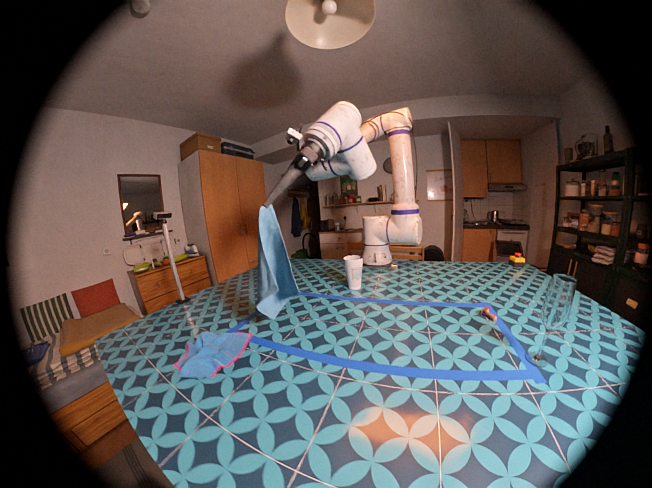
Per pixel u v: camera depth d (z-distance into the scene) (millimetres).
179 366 381
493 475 127
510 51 758
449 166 2267
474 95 1454
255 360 430
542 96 1108
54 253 762
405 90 1576
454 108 1595
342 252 2904
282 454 209
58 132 652
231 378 365
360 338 501
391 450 205
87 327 749
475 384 285
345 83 1486
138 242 1455
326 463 195
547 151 1393
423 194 2521
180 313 669
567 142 1099
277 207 3389
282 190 413
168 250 717
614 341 210
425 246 2686
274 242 440
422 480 152
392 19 737
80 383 502
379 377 358
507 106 1332
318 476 176
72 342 540
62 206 800
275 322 611
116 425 598
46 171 640
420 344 440
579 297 428
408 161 858
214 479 156
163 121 1474
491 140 2089
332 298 767
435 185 2411
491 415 213
